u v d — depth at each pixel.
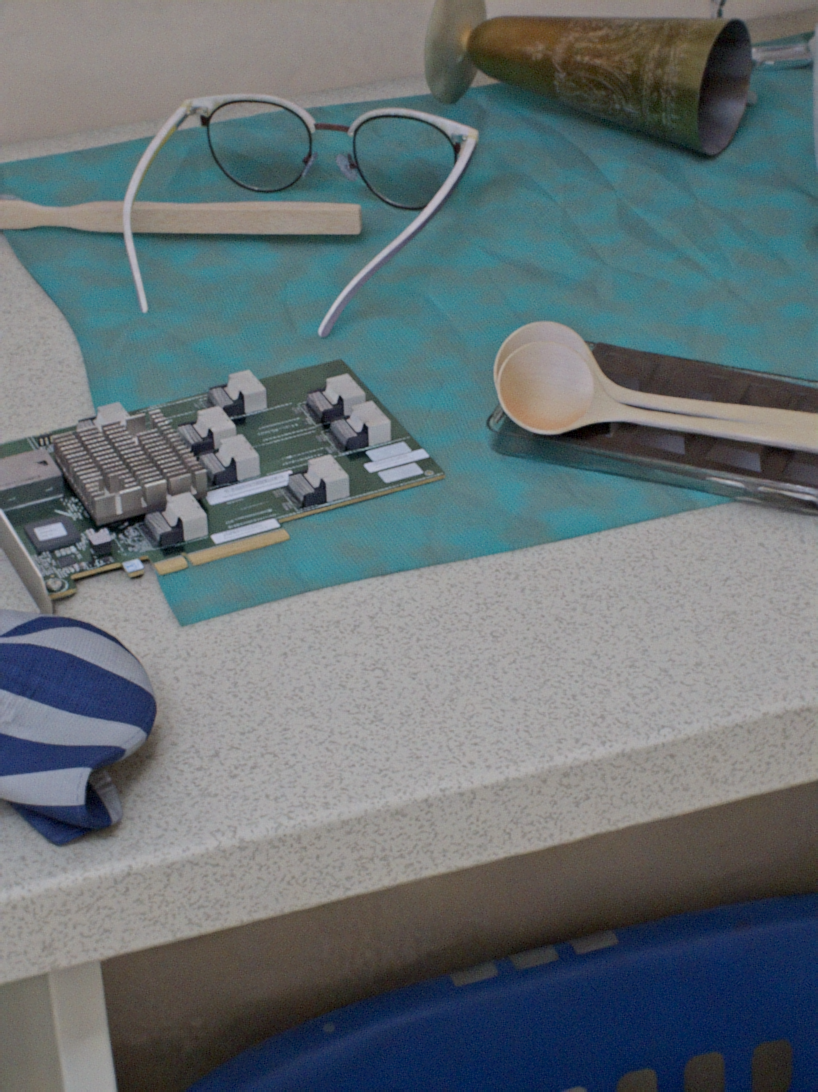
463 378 1.048
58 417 1.036
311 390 1.037
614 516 0.956
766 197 1.177
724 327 1.076
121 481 0.961
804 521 0.954
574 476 0.981
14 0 1.226
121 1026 1.586
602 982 1.613
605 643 0.894
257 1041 1.630
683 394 1.005
